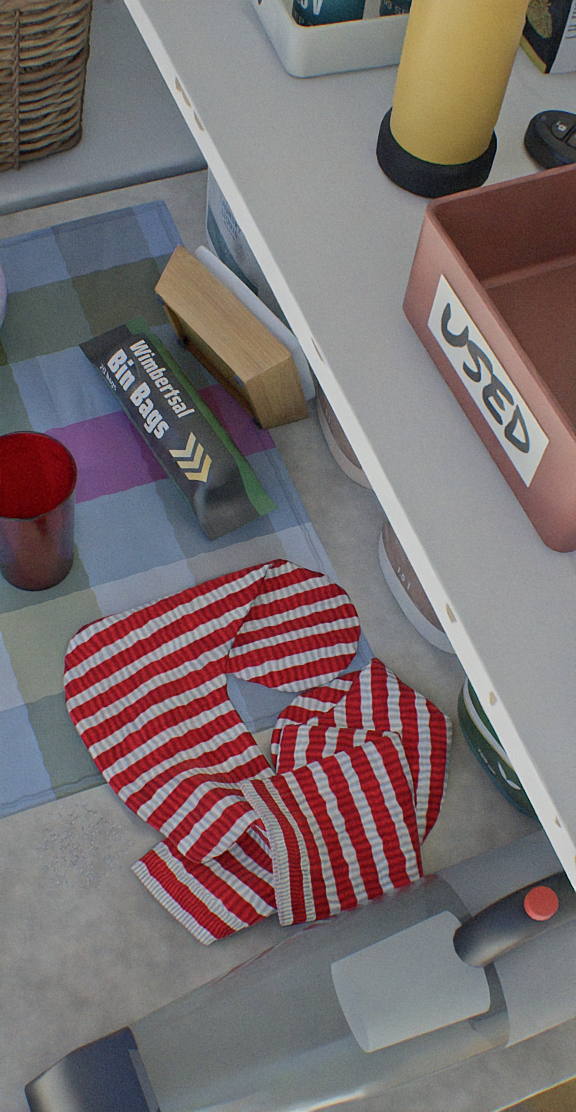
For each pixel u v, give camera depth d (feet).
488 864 2.378
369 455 1.665
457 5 1.611
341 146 1.924
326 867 2.594
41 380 3.182
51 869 2.586
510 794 2.701
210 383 3.225
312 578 2.961
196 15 2.048
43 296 3.317
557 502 1.526
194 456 2.911
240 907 2.534
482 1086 2.447
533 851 2.383
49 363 3.210
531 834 2.474
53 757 2.703
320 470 3.129
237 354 2.942
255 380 2.936
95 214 3.479
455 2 1.609
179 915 2.547
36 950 2.502
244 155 1.895
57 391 3.170
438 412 1.691
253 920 2.539
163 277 3.036
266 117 1.941
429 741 2.731
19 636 2.835
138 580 2.930
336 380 1.703
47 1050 2.409
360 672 2.809
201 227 3.489
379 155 1.890
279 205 1.851
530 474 1.563
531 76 2.047
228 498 2.939
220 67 1.989
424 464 1.647
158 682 2.782
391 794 2.656
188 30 2.028
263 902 2.541
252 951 2.541
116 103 3.752
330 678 2.841
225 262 3.320
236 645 2.856
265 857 2.610
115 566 2.944
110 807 2.663
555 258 1.823
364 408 1.683
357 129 1.946
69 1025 2.436
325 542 3.029
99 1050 2.193
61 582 2.909
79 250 3.406
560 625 1.548
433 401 1.699
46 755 2.704
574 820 1.426
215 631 2.849
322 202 1.861
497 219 1.690
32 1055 2.401
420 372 1.721
